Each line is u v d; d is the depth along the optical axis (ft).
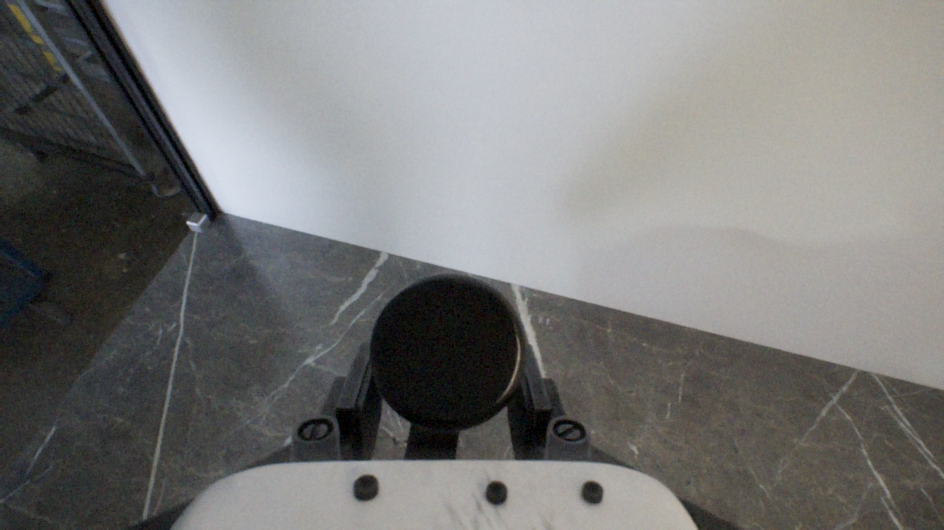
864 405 1.870
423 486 0.306
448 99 1.366
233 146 1.762
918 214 1.303
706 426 1.772
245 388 1.717
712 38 1.065
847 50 1.020
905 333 1.711
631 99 1.231
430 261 2.071
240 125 1.661
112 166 5.230
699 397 1.834
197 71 1.507
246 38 1.362
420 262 2.084
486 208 1.705
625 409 1.785
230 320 1.860
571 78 1.223
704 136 1.266
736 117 1.202
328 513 0.284
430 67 1.295
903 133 1.134
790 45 1.038
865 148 1.187
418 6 1.166
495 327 0.446
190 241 2.051
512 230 1.769
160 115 1.690
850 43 1.008
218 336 1.820
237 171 1.879
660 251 1.670
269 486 0.302
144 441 1.592
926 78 1.027
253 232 2.103
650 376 1.867
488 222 1.765
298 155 1.716
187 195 1.984
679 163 1.354
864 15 0.961
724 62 1.100
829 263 1.526
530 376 0.501
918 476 1.730
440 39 1.222
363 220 1.944
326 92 1.452
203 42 1.410
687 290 1.809
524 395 0.476
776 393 1.869
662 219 1.544
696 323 1.970
